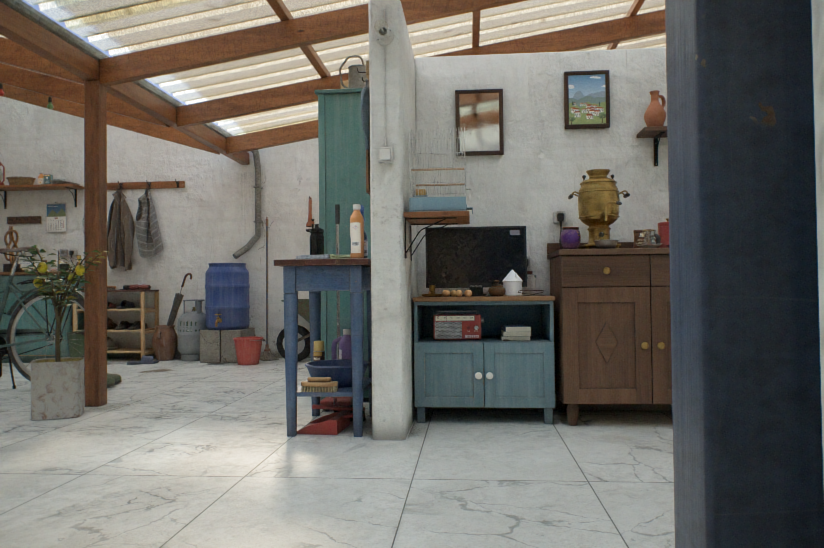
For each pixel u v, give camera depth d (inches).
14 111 265.39
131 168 260.78
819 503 7.37
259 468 96.95
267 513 77.38
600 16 185.08
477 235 134.54
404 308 115.66
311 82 189.52
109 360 251.75
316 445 110.87
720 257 7.40
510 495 83.10
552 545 66.87
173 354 250.34
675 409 8.25
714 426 7.40
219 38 150.25
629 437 114.25
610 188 128.98
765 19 7.46
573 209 141.24
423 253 143.74
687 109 7.82
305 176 254.79
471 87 143.53
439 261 135.10
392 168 114.76
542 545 66.90
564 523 73.06
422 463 98.74
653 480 88.84
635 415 133.62
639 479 89.37
